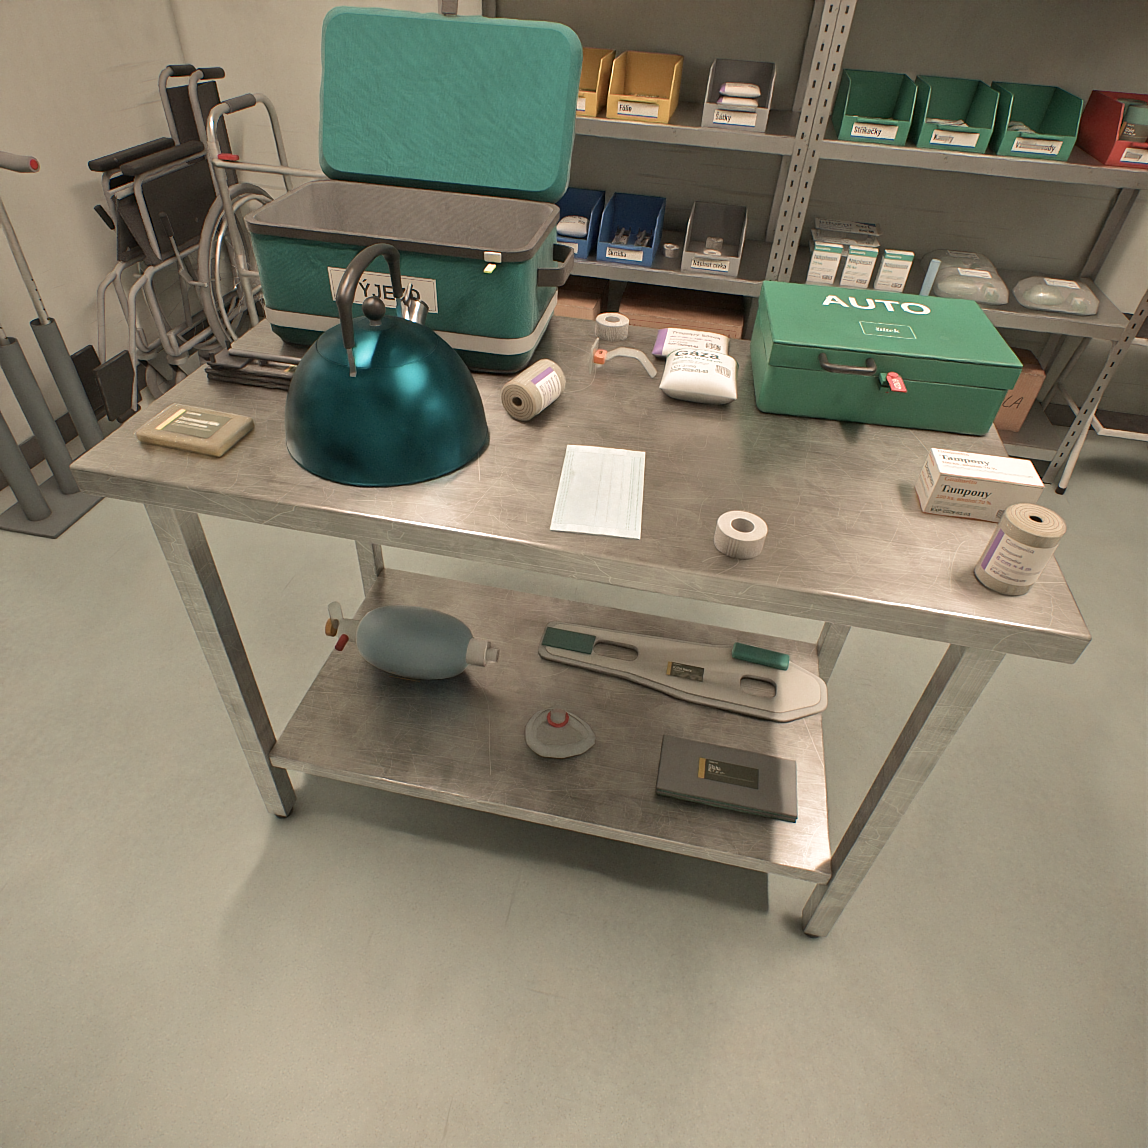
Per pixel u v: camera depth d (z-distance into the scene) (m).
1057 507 2.307
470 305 0.996
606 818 1.201
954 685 0.838
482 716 1.343
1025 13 2.023
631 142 2.413
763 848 1.175
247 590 1.854
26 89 1.990
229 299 2.731
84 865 1.309
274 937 1.232
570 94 1.078
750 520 0.786
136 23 2.307
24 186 2.031
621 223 2.469
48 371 2.206
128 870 1.306
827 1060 1.136
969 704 0.852
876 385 0.968
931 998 1.210
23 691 1.587
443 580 1.614
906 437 0.986
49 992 1.155
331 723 1.316
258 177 2.731
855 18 2.102
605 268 2.259
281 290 1.032
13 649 1.673
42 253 2.120
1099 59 2.052
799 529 0.821
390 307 1.015
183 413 0.914
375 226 1.179
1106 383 2.174
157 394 2.449
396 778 1.238
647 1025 1.160
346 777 1.257
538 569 0.800
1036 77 2.104
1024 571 0.729
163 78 2.246
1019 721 1.656
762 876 1.353
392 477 0.838
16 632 1.712
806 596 0.750
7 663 1.642
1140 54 2.028
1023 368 2.310
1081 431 2.301
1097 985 1.238
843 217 2.426
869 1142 1.060
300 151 2.642
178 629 1.743
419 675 1.351
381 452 0.820
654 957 1.237
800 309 1.030
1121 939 1.298
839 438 0.976
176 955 1.204
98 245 2.307
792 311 1.024
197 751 1.495
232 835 1.364
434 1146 1.033
